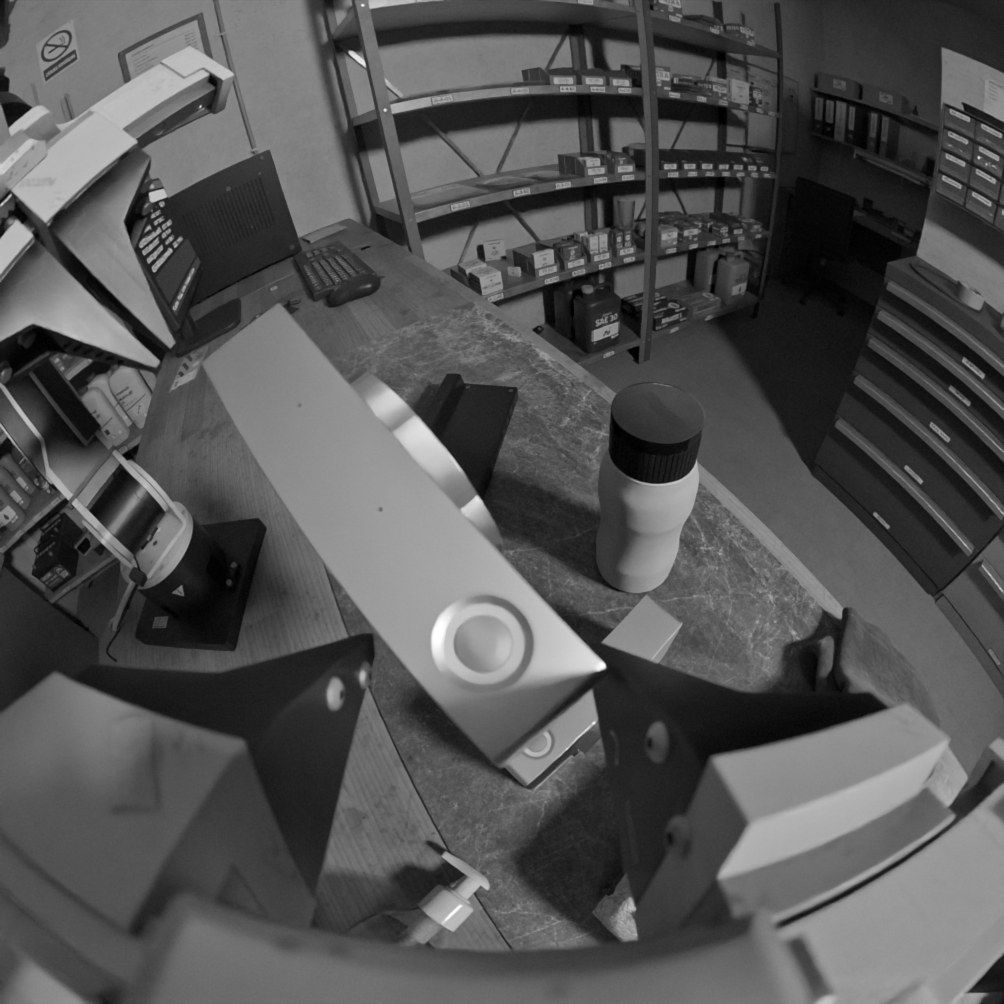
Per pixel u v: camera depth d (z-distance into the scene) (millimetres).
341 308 752
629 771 64
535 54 1104
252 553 395
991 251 572
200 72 78
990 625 788
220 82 85
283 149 1037
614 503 262
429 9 686
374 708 302
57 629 1126
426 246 1571
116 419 1065
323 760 62
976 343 615
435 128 1215
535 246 1551
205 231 895
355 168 1215
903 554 1154
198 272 861
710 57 1265
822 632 282
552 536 377
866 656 249
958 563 909
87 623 1452
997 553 738
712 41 1018
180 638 336
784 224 2261
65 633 1168
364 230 1142
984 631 817
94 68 400
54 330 68
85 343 78
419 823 245
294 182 1145
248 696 52
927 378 840
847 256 1933
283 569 393
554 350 558
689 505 256
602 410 469
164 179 874
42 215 53
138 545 277
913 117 1001
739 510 370
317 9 680
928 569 1048
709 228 1751
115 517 253
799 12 995
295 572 389
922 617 1031
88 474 239
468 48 1009
